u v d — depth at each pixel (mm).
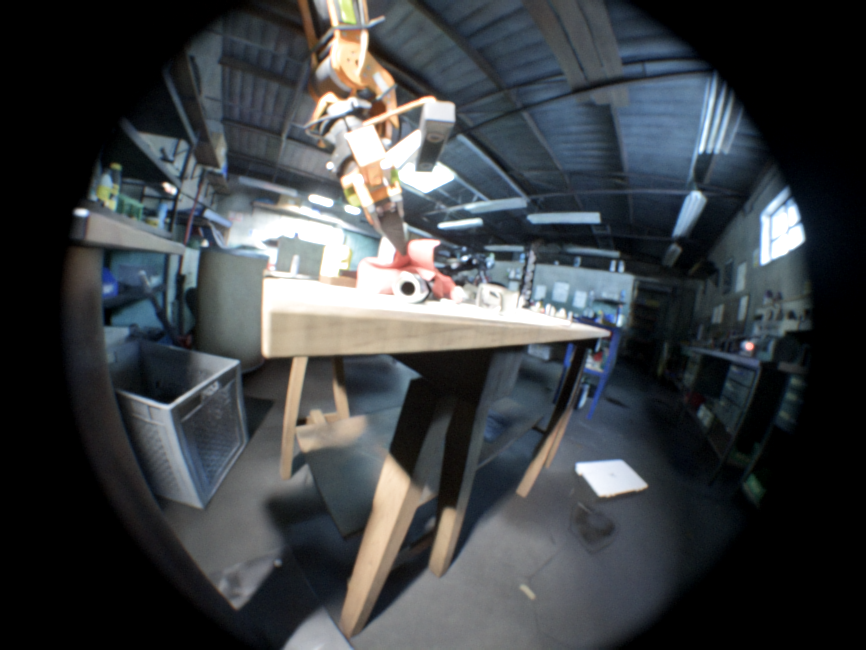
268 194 4339
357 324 81
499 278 5239
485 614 327
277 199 4527
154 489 334
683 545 401
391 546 225
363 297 150
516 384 2312
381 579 233
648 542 473
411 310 119
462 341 126
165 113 523
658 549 427
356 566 250
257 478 615
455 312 164
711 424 945
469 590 400
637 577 350
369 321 84
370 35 1417
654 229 3445
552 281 4282
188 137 799
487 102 2364
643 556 421
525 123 2567
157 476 339
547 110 2125
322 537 491
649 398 2292
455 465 311
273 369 1531
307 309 68
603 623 243
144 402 312
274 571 327
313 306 74
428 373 248
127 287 653
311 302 83
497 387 214
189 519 339
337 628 241
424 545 392
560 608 319
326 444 588
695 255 3576
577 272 3895
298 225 5079
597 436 1351
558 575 429
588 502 748
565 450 1177
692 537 416
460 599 372
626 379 3197
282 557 375
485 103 2398
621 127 1782
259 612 211
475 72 1829
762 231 1019
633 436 1342
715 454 955
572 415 1686
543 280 4428
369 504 421
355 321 80
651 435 1345
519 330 173
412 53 1695
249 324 1346
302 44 1406
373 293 226
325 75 152
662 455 1058
